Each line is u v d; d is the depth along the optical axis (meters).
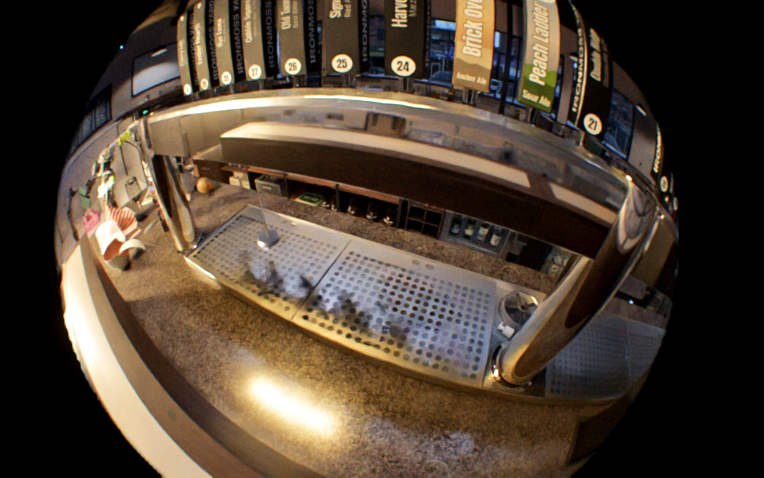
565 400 0.357
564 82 4.204
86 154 1.309
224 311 0.592
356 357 0.530
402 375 0.497
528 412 0.388
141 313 0.528
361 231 0.872
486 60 0.247
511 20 3.076
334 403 0.442
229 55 0.362
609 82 0.150
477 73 0.266
